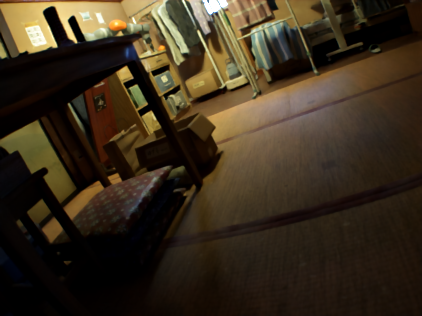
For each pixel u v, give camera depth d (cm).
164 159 139.3
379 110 109.3
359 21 225.4
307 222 71.1
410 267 42.8
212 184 120.5
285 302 51.3
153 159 141.8
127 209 89.5
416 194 58.2
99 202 107.2
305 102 166.3
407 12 193.6
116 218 85.7
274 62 259.9
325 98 156.3
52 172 199.6
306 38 243.8
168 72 323.6
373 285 44.3
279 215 79.5
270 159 117.1
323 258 57.3
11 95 52.3
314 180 87.6
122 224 81.7
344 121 116.5
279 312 49.7
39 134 197.0
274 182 98.5
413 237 48.3
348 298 44.8
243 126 178.3
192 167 121.3
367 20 220.8
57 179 202.2
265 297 54.9
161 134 165.9
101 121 218.1
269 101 207.8
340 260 54.3
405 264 44.0
